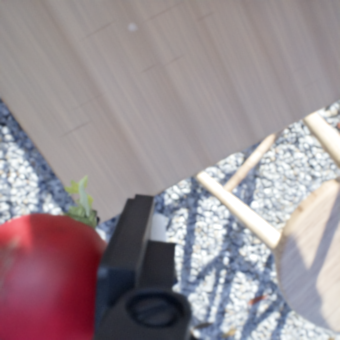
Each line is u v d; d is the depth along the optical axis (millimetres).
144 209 90
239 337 1203
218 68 211
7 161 944
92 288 90
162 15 199
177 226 1037
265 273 1116
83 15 197
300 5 202
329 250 563
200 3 199
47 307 83
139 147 224
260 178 1010
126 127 220
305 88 218
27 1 193
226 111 220
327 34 208
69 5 195
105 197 234
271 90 217
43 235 91
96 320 69
